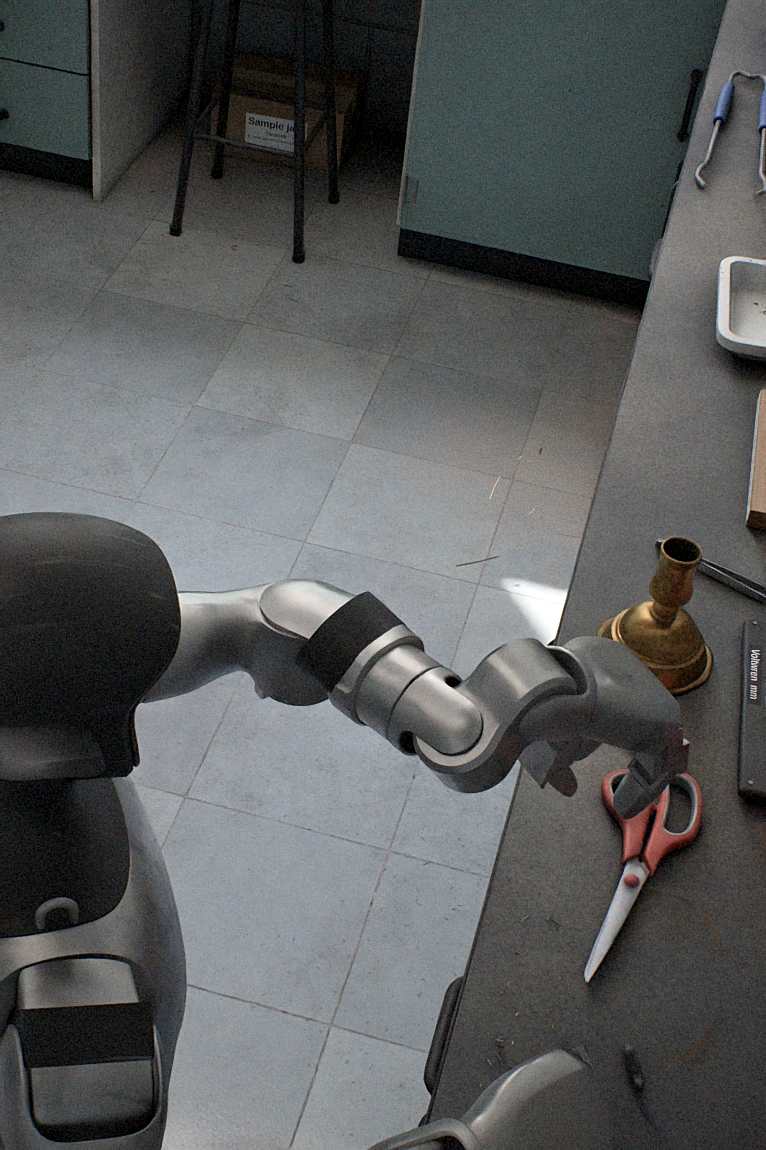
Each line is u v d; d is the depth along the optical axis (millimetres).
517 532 2957
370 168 3891
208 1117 2067
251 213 3692
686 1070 1122
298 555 2860
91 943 881
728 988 1174
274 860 2371
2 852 889
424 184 3418
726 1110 1102
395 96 3969
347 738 2556
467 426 3177
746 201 2027
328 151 3666
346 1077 2125
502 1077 907
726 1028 1149
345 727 2573
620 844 1262
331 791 2475
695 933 1207
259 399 3182
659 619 1383
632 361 1750
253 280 3490
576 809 1284
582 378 3330
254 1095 2094
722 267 1847
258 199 3740
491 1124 882
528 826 1267
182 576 2794
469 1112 897
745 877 1249
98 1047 840
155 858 966
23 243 3518
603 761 1324
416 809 2464
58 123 3550
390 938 2289
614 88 3192
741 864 1258
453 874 2380
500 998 1151
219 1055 2132
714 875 1248
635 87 3181
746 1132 1091
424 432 3151
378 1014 2198
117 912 898
